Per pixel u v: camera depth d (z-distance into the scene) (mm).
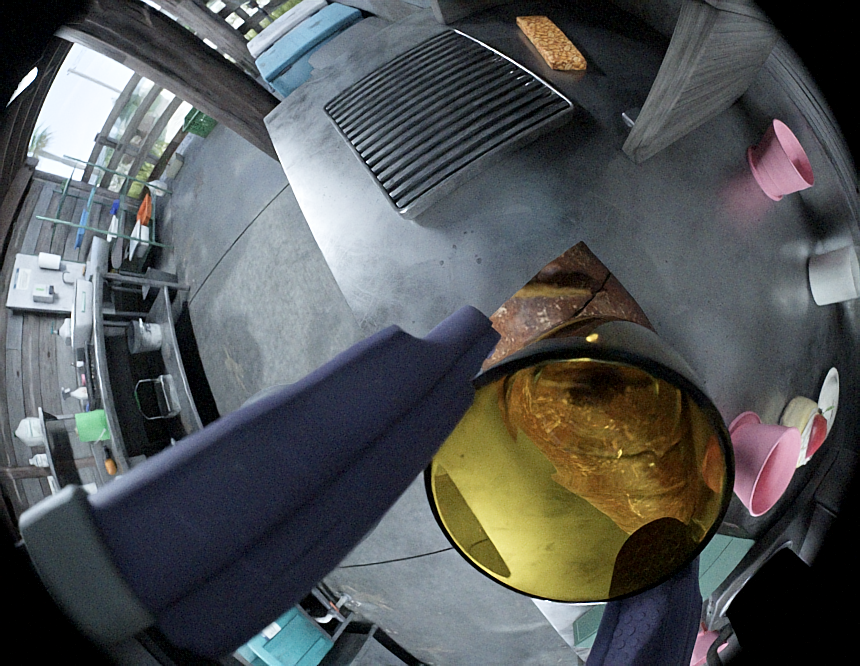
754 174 117
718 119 130
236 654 629
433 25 242
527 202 206
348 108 244
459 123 203
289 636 758
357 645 929
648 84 161
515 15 207
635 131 146
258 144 1063
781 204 103
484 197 217
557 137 198
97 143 1126
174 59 416
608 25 167
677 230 163
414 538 1129
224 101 731
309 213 272
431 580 1086
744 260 135
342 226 257
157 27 246
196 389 1696
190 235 1834
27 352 513
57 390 728
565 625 158
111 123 1114
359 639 992
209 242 1708
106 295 1256
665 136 135
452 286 222
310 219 270
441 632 1033
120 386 1317
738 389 134
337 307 1298
